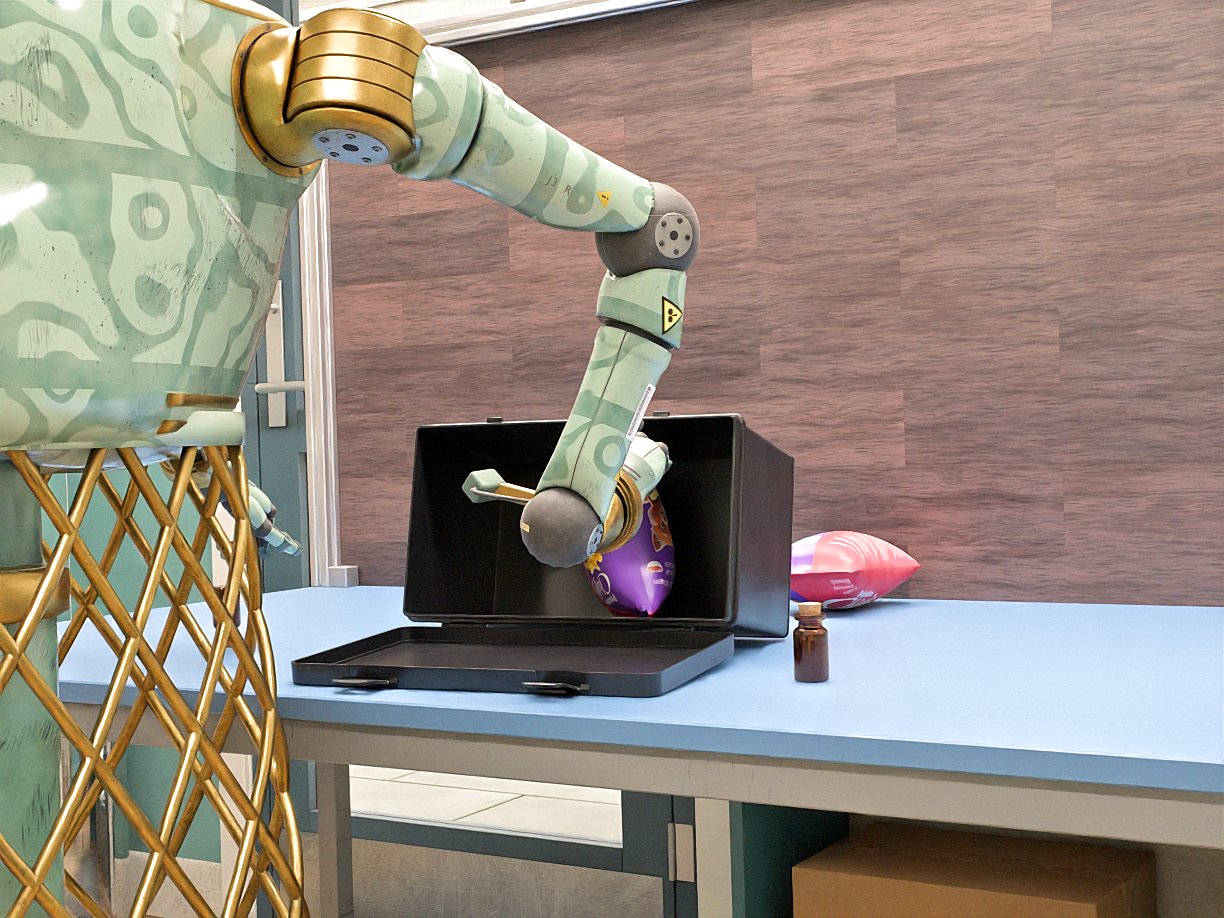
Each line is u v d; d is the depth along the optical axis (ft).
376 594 6.662
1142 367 5.404
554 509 3.634
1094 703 3.510
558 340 6.561
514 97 6.640
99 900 9.914
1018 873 6.796
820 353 5.984
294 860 3.515
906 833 7.524
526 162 3.437
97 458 3.024
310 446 7.108
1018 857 7.050
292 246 9.836
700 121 6.212
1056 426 5.552
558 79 6.530
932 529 5.783
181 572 10.361
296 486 9.856
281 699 3.983
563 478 3.674
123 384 3.006
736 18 6.125
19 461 2.890
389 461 7.012
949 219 5.725
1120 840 7.292
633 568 4.536
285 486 9.901
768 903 7.177
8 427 2.816
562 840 8.931
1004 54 5.613
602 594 4.623
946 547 5.759
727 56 6.148
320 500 7.087
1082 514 5.515
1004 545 5.653
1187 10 5.307
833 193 5.943
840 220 5.932
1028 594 5.615
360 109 3.203
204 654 3.673
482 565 5.076
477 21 6.631
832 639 4.739
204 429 3.269
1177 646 4.381
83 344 2.920
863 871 6.891
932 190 5.754
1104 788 3.011
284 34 3.314
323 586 7.092
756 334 6.114
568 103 6.509
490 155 3.392
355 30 3.217
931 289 5.764
